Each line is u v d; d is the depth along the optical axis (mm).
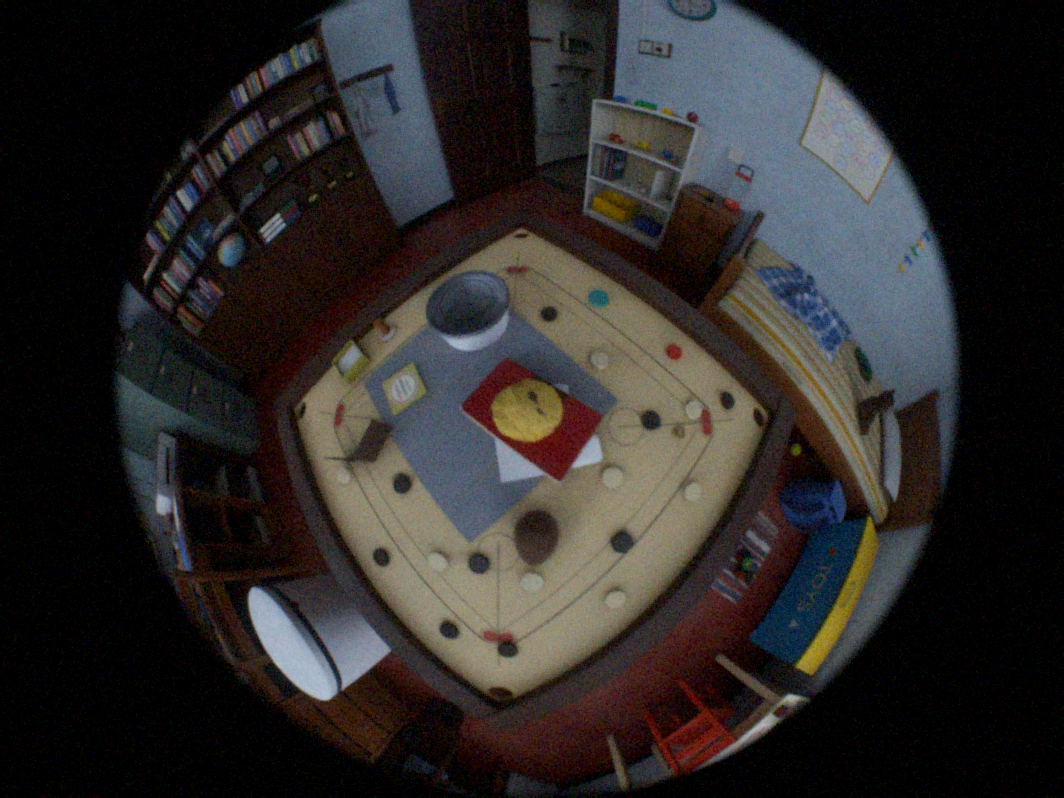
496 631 231
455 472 335
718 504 293
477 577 271
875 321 464
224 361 799
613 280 483
